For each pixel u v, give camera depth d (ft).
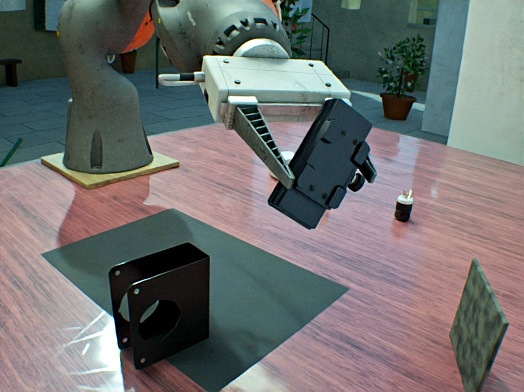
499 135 5.298
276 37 1.612
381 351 1.779
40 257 2.294
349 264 2.451
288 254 2.523
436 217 3.127
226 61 1.469
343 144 1.160
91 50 3.184
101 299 2.000
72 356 1.630
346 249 2.614
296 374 1.641
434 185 3.783
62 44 3.174
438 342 1.835
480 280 1.601
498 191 3.745
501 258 2.577
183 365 1.648
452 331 1.833
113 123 3.418
